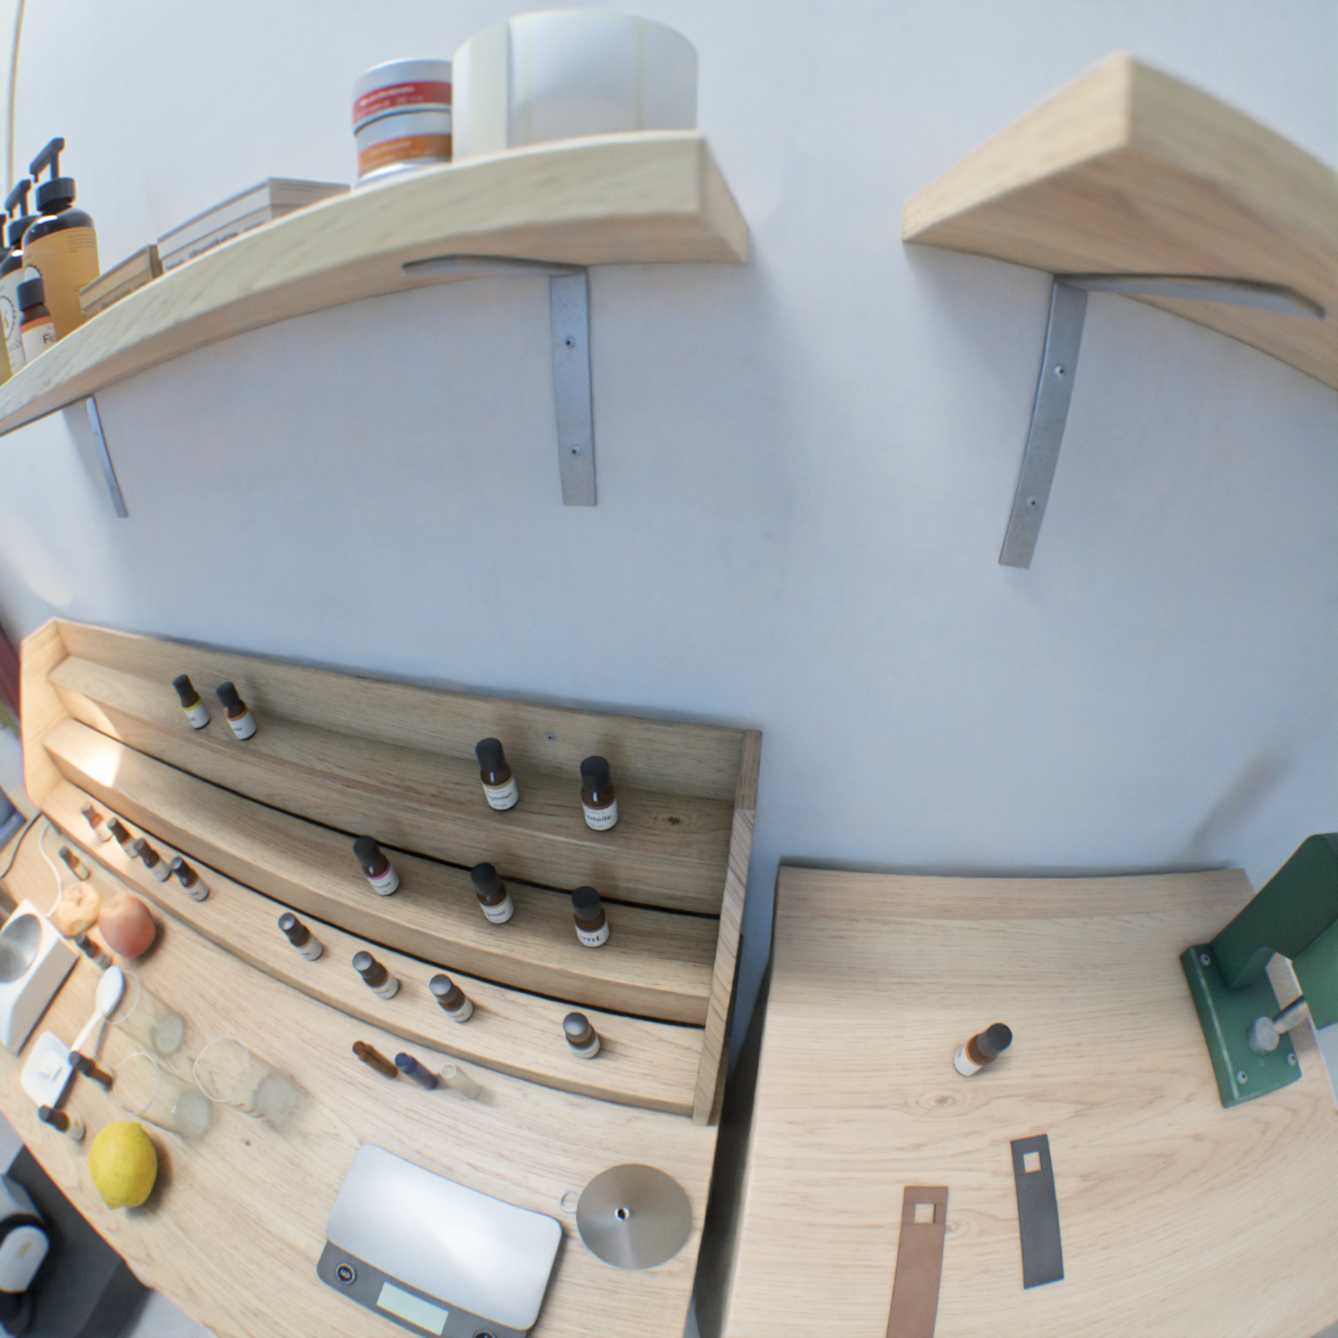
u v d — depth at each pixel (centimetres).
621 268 26.7
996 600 33.7
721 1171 70.9
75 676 53.8
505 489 35.2
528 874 45.5
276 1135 32.9
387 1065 40.1
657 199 10.8
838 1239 23.1
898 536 32.7
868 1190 25.7
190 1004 41.3
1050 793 41.9
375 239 11.8
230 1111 33.2
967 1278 19.1
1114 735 37.6
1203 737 36.0
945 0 14.9
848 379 28.2
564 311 28.0
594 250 18.4
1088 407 25.8
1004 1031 29.3
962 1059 31.3
